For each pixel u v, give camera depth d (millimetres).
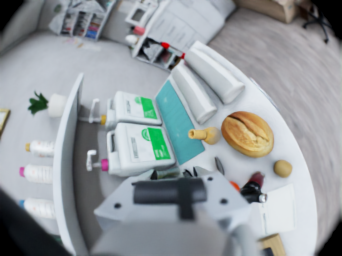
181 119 462
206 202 68
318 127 375
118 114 436
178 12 855
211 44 1319
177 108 487
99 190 352
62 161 198
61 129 223
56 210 120
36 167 160
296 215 100
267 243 120
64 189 179
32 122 275
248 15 757
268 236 137
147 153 403
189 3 756
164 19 911
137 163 360
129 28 1238
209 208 61
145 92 921
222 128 265
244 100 269
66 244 84
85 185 329
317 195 259
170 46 377
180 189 67
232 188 77
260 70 832
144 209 51
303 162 128
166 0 742
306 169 118
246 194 146
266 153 185
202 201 69
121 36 1315
